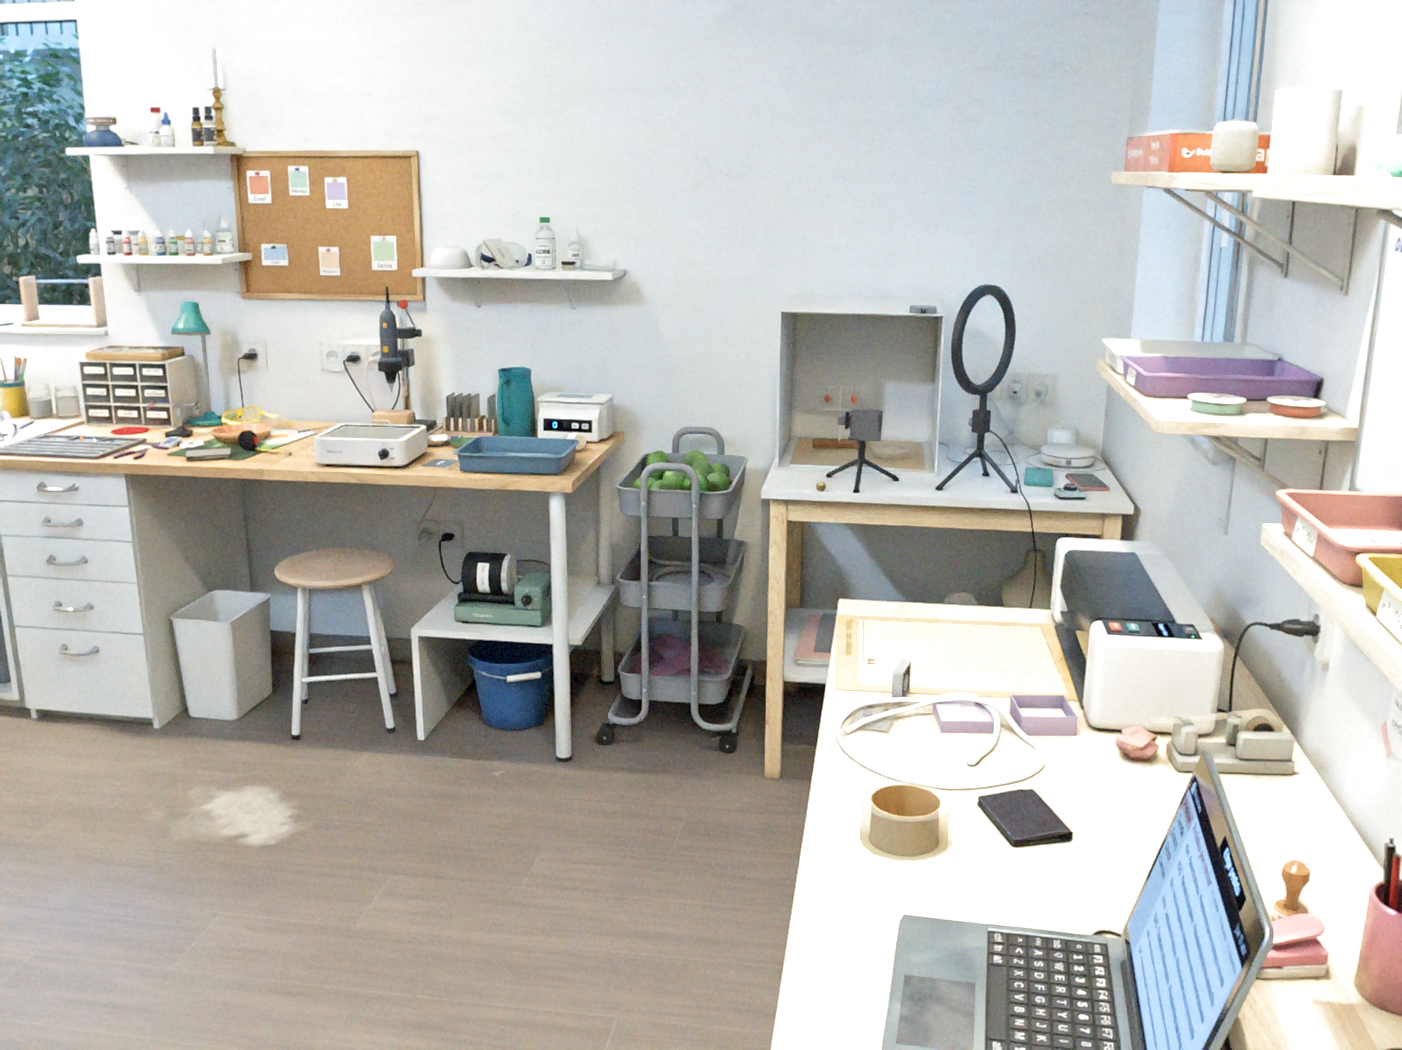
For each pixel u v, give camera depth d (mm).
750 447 3727
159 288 3851
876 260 3539
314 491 3955
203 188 3750
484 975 2484
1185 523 2533
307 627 3647
